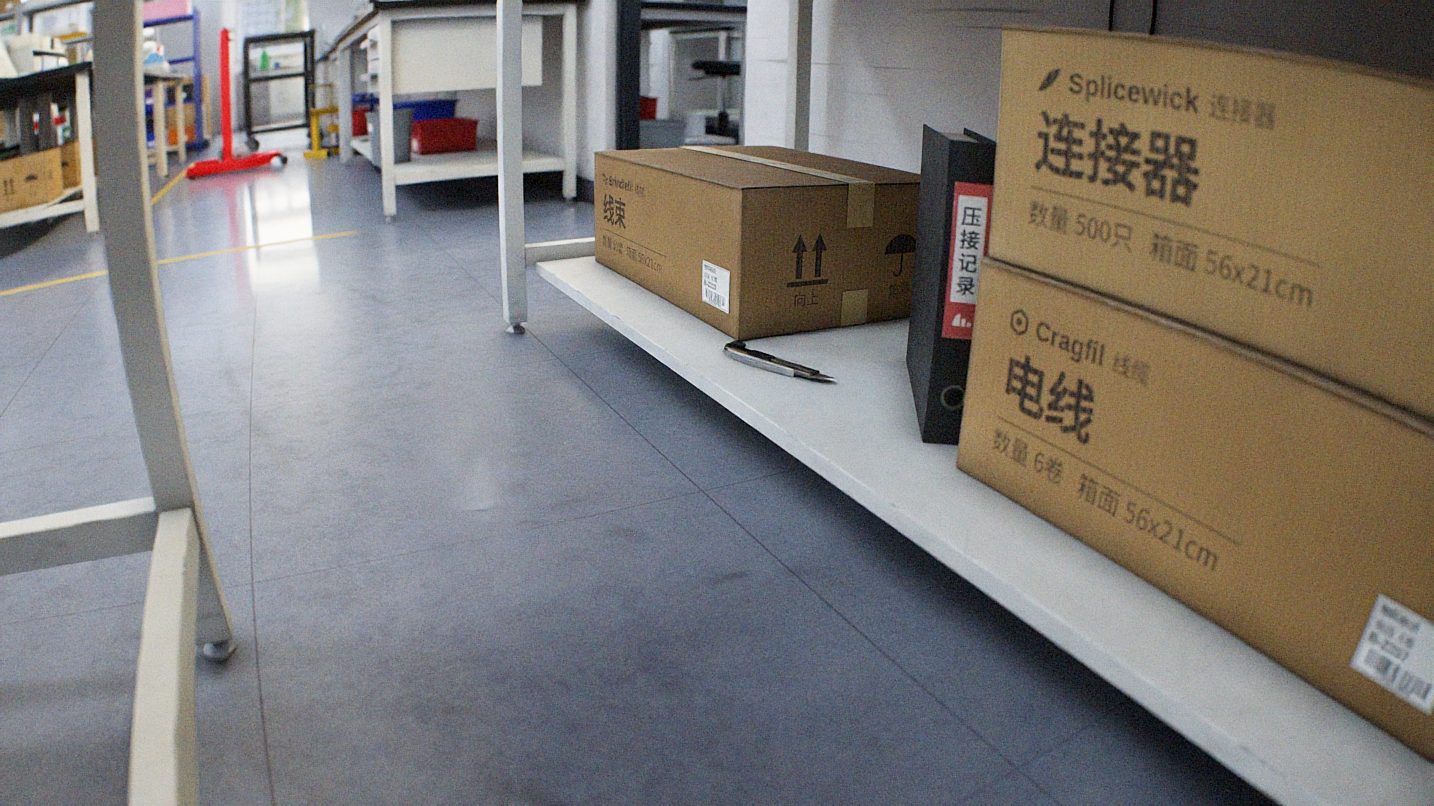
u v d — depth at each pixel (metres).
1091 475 0.685
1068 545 0.703
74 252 2.761
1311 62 0.437
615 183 1.519
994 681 0.745
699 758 0.661
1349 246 0.445
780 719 0.707
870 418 0.964
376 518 1.005
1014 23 1.330
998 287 0.754
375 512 1.018
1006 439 0.775
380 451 1.181
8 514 0.925
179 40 10.661
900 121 1.653
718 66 3.843
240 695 0.682
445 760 0.641
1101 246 0.641
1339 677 0.470
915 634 0.818
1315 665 0.490
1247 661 0.533
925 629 0.826
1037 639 0.802
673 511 1.049
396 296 1.970
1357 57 0.794
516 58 1.506
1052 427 0.720
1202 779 0.594
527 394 1.396
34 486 1.008
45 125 3.535
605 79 2.966
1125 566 0.660
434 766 0.633
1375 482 0.442
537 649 0.789
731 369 1.105
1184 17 1.027
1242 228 0.521
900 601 0.873
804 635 0.820
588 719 0.701
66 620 0.738
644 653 0.790
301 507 1.018
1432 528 0.401
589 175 3.237
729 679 0.757
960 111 1.498
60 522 0.616
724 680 0.756
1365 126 0.413
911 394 1.035
